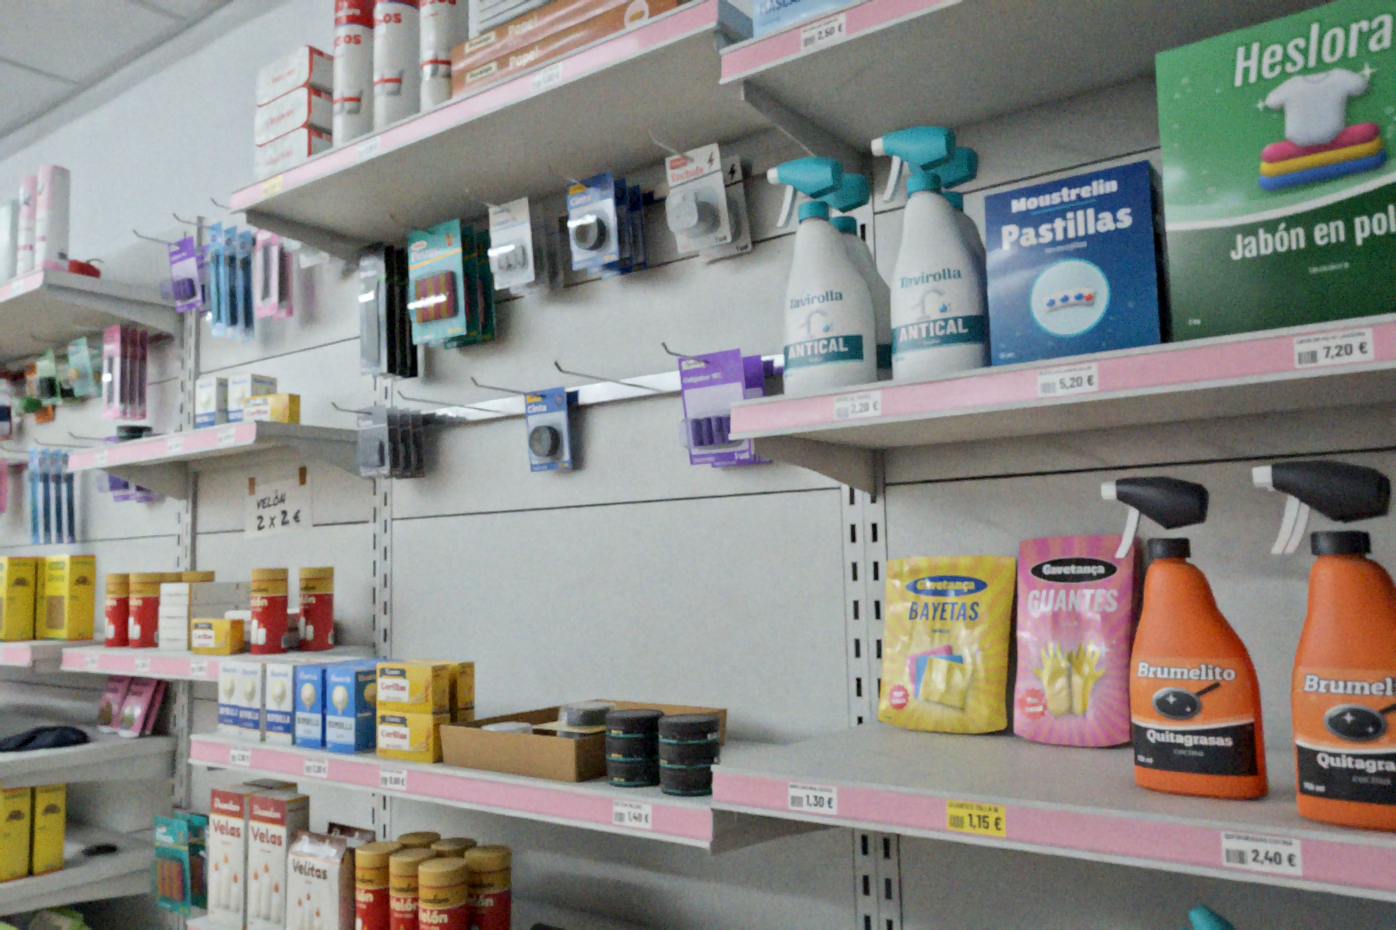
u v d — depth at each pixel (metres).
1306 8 1.080
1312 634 0.810
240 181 2.650
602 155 1.600
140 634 2.109
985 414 1.087
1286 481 0.833
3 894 2.061
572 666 1.687
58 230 2.269
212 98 2.753
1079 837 0.874
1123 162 1.235
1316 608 0.811
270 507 2.219
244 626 1.938
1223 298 0.899
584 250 1.598
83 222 3.140
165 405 2.476
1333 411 1.096
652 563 1.605
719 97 1.412
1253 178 0.891
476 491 1.841
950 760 1.089
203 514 2.372
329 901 1.466
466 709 1.420
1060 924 1.224
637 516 1.628
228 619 1.874
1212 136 0.912
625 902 1.596
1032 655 1.200
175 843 2.042
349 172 1.644
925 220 1.079
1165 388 0.899
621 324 1.670
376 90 1.606
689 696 1.550
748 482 1.513
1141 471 1.202
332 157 1.628
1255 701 0.888
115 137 3.054
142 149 2.956
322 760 1.471
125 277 2.627
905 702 1.293
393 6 1.606
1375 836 0.757
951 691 1.262
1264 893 1.106
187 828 2.247
